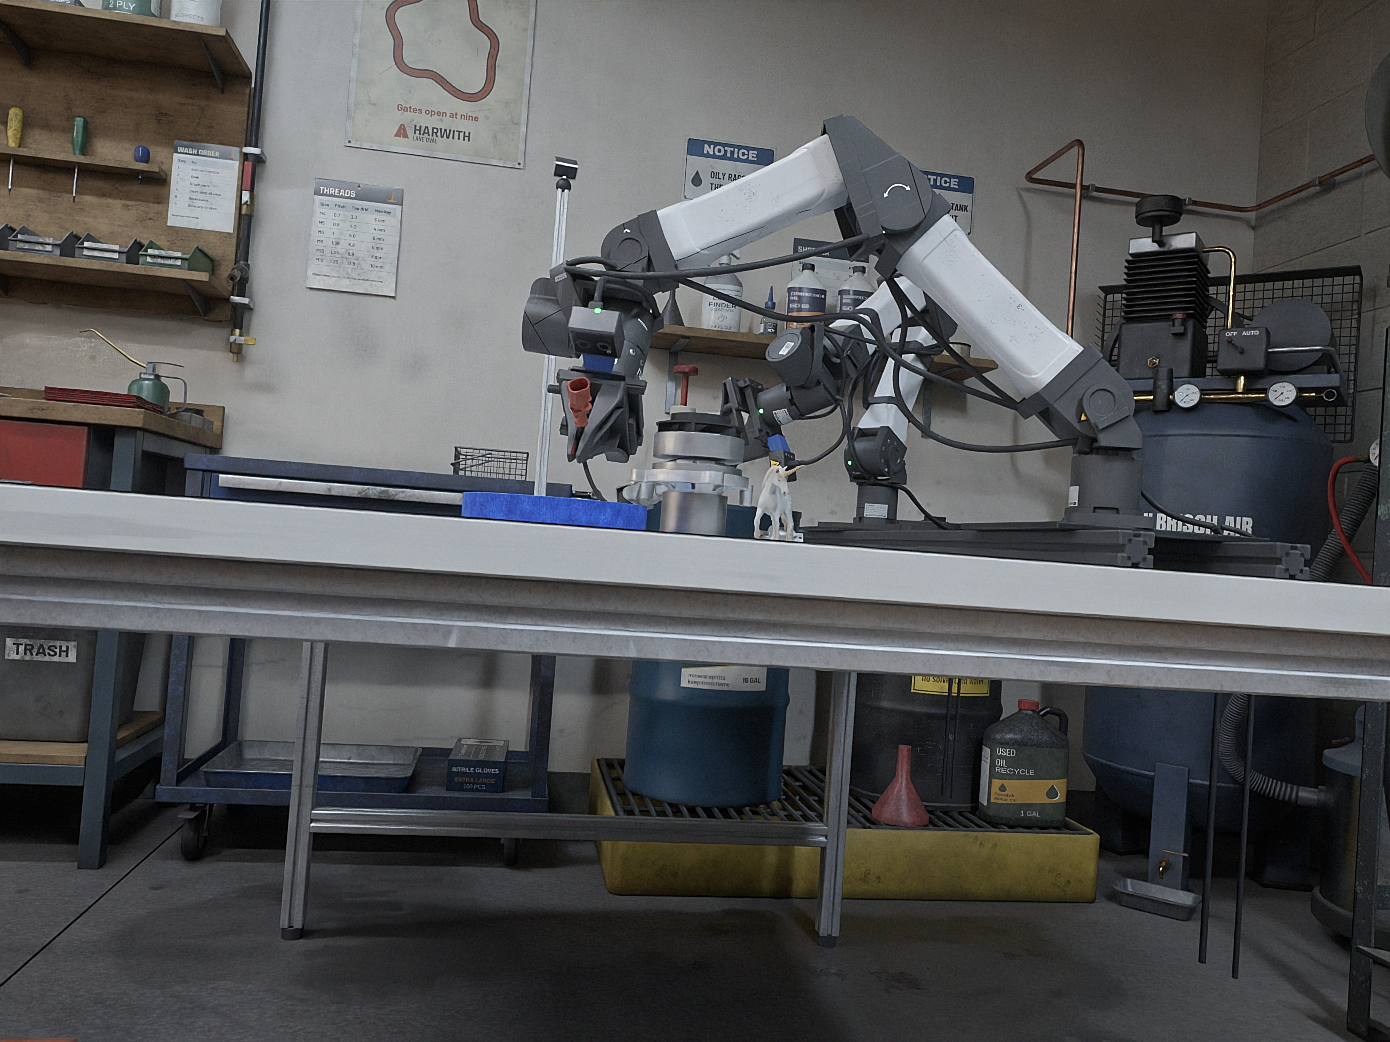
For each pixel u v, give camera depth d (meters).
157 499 0.457
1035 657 0.532
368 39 2.637
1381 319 2.567
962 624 0.525
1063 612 0.523
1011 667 0.529
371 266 2.628
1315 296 2.790
